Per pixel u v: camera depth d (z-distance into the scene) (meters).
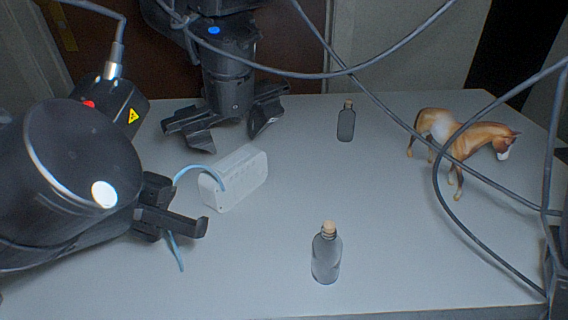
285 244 0.454
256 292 0.391
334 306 0.373
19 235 0.129
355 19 0.877
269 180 0.583
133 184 0.158
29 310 0.375
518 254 0.430
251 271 0.417
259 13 0.956
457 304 0.371
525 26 0.898
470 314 0.321
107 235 0.220
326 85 1.049
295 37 1.002
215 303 0.379
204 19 0.271
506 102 1.047
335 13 0.857
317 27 0.985
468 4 0.860
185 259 0.435
